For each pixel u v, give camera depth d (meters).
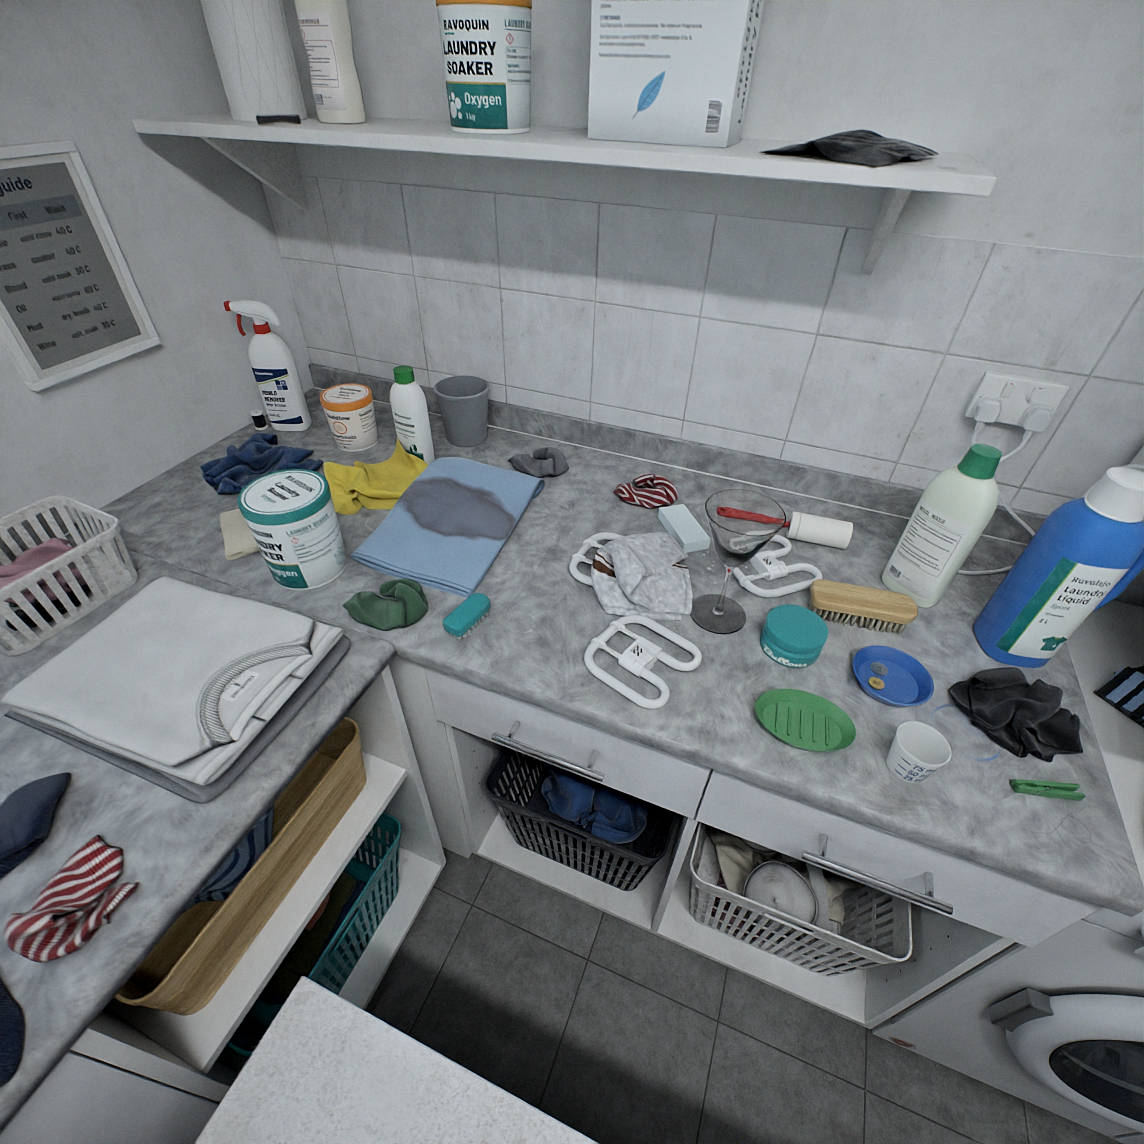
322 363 1.431
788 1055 1.191
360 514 1.068
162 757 0.630
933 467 1.032
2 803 0.631
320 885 0.903
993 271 0.834
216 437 1.256
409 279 1.200
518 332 1.180
